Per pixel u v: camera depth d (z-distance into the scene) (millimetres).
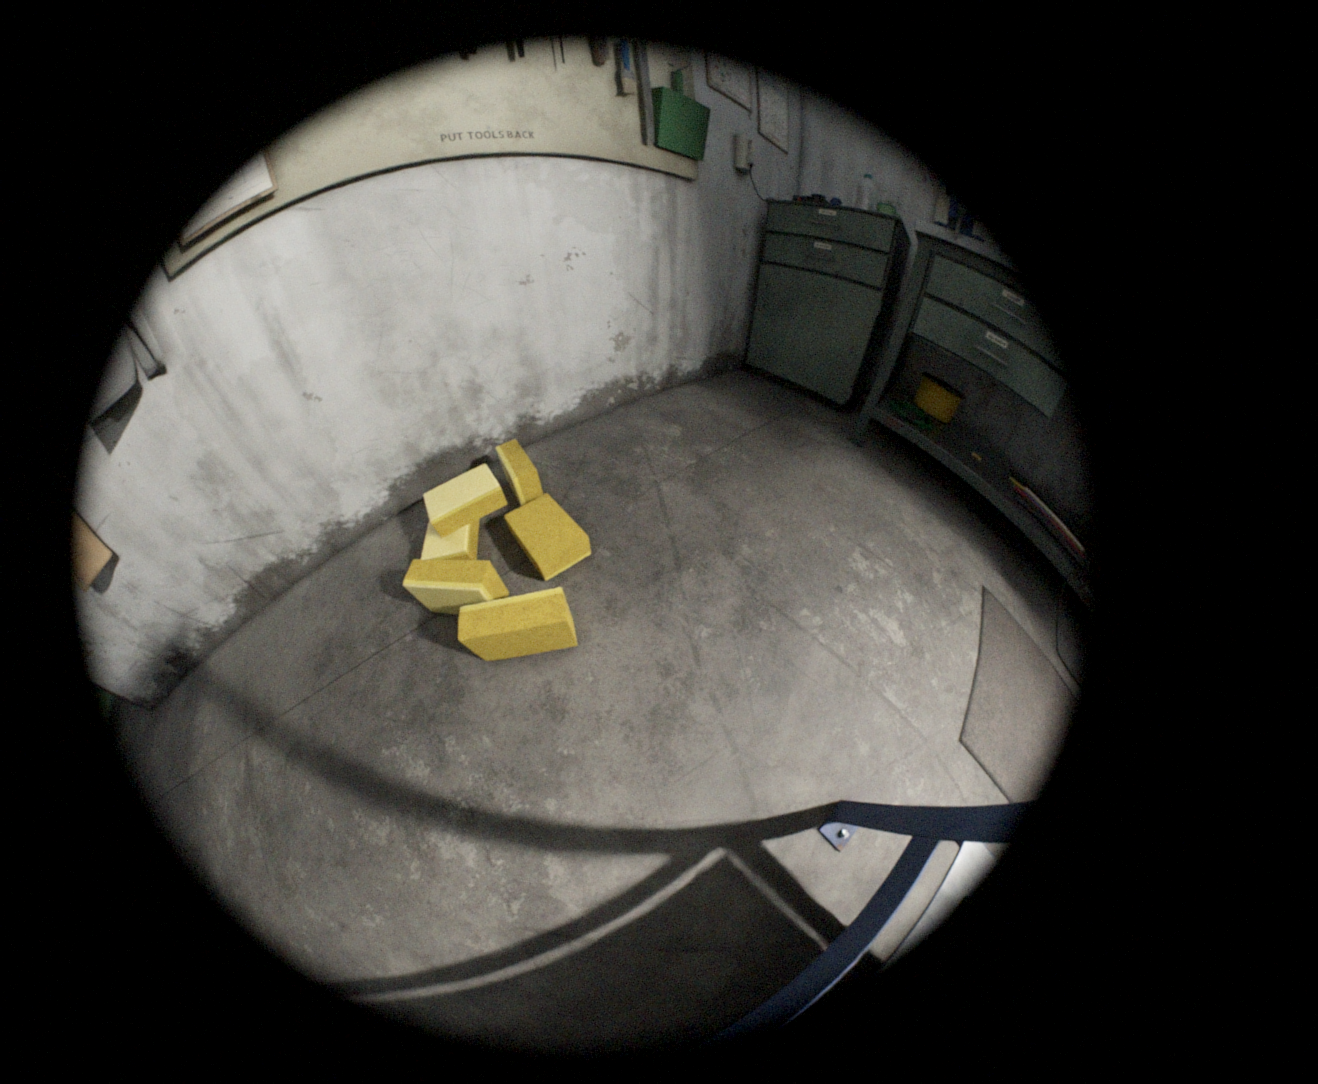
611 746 434
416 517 847
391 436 707
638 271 758
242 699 471
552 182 433
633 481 837
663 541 692
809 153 447
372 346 523
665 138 367
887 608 496
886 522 649
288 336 373
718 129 376
